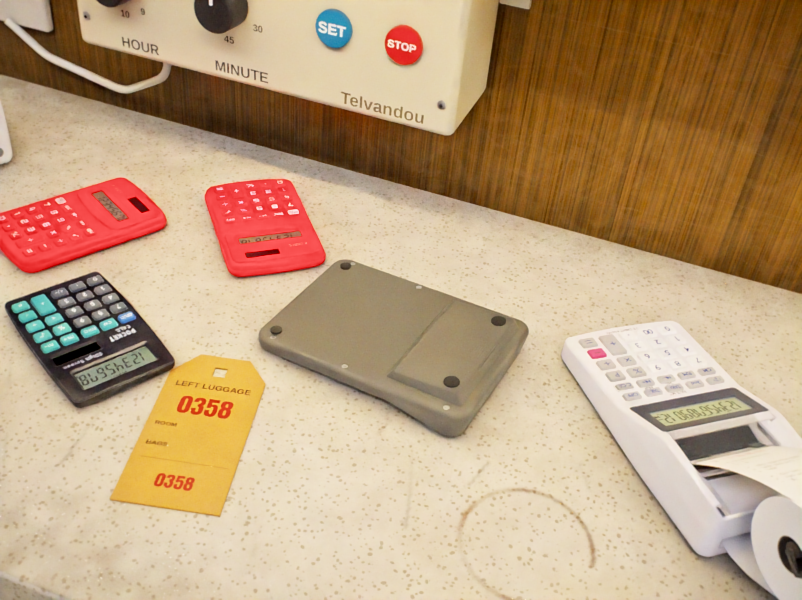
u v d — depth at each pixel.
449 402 0.534
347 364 0.558
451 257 0.684
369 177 0.764
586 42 0.635
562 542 0.488
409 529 0.486
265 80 0.646
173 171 0.744
